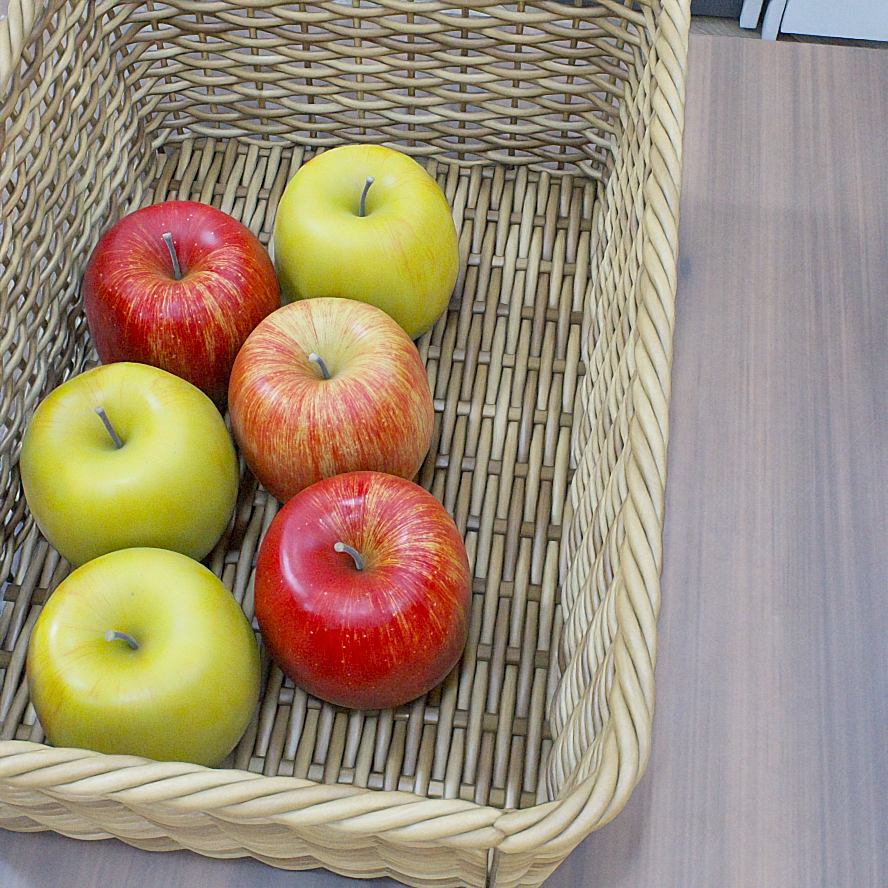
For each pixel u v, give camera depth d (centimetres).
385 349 45.2
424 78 55.6
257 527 49.2
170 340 47.0
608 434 42.5
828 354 54.0
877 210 58.1
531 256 55.9
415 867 37.5
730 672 46.6
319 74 56.0
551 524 49.3
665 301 39.3
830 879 42.7
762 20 196.5
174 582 40.6
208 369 48.5
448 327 54.1
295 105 57.6
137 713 38.6
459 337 54.0
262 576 41.7
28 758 31.8
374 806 31.2
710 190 58.9
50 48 48.9
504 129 56.9
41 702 39.7
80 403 44.4
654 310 39.0
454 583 41.6
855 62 63.2
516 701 45.6
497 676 45.8
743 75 62.8
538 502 49.7
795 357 53.9
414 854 35.0
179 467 43.3
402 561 41.1
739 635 47.3
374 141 58.5
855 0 185.2
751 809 43.9
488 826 31.1
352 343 45.9
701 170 59.5
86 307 48.6
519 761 44.3
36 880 42.9
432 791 43.8
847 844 43.3
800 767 44.7
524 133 57.0
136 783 31.6
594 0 51.8
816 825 43.6
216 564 48.2
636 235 44.0
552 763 42.3
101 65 53.0
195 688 39.2
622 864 43.0
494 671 45.9
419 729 44.8
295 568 40.9
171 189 58.5
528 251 56.5
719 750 45.0
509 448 50.8
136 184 57.5
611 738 32.3
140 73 56.2
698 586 48.4
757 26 197.0
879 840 43.3
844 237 57.3
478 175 58.4
